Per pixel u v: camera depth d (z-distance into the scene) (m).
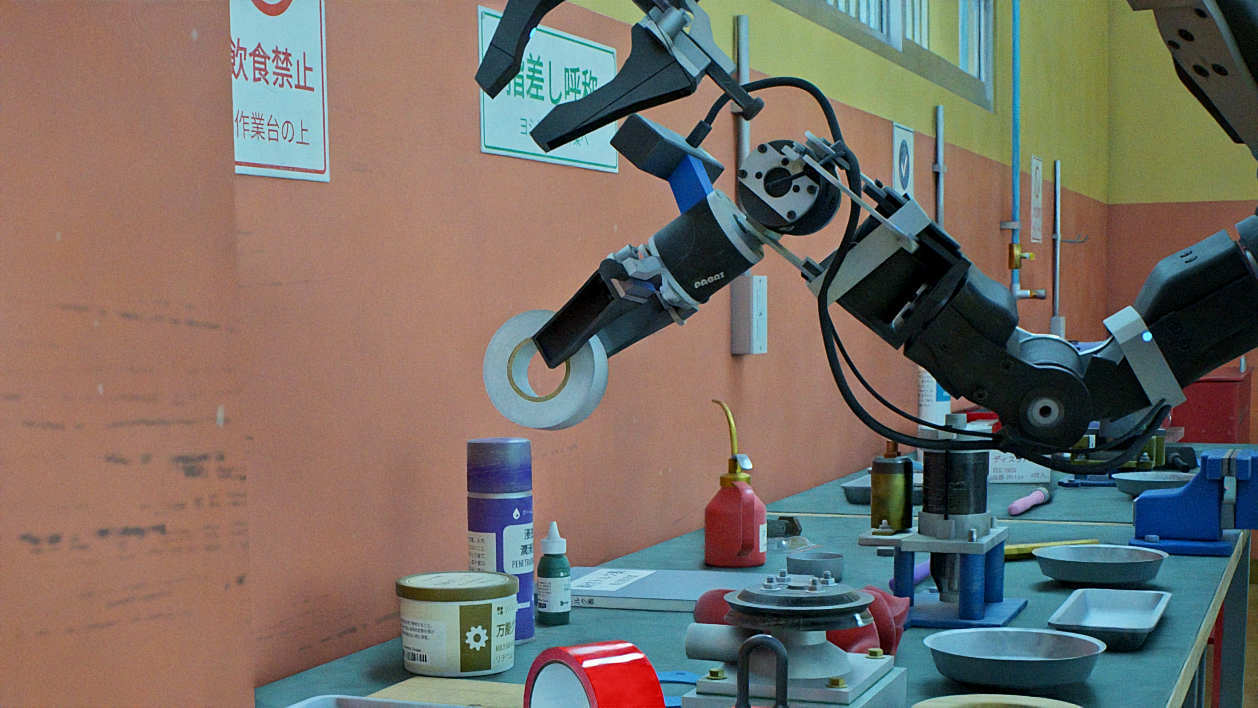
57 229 0.826
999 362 1.138
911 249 1.132
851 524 2.682
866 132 3.534
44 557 0.829
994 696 1.353
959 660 1.483
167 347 0.906
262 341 1.628
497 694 1.543
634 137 1.165
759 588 1.353
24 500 0.815
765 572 2.226
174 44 0.898
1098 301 6.892
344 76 1.733
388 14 1.804
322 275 1.715
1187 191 6.928
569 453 2.266
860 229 1.168
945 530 1.825
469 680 1.605
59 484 0.836
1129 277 7.080
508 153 2.064
